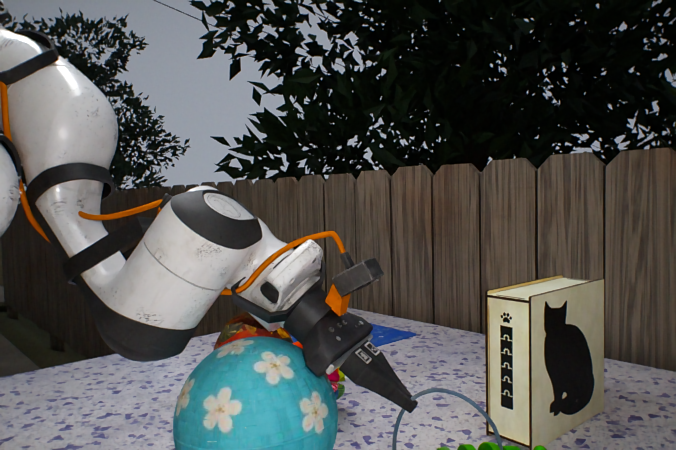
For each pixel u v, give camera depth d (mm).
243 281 578
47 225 571
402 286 1530
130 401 901
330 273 1765
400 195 1518
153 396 922
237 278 577
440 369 1030
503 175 1273
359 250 1655
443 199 1408
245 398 520
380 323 1419
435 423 786
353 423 792
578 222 1145
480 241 1338
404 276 1523
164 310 509
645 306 1056
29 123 562
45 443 749
